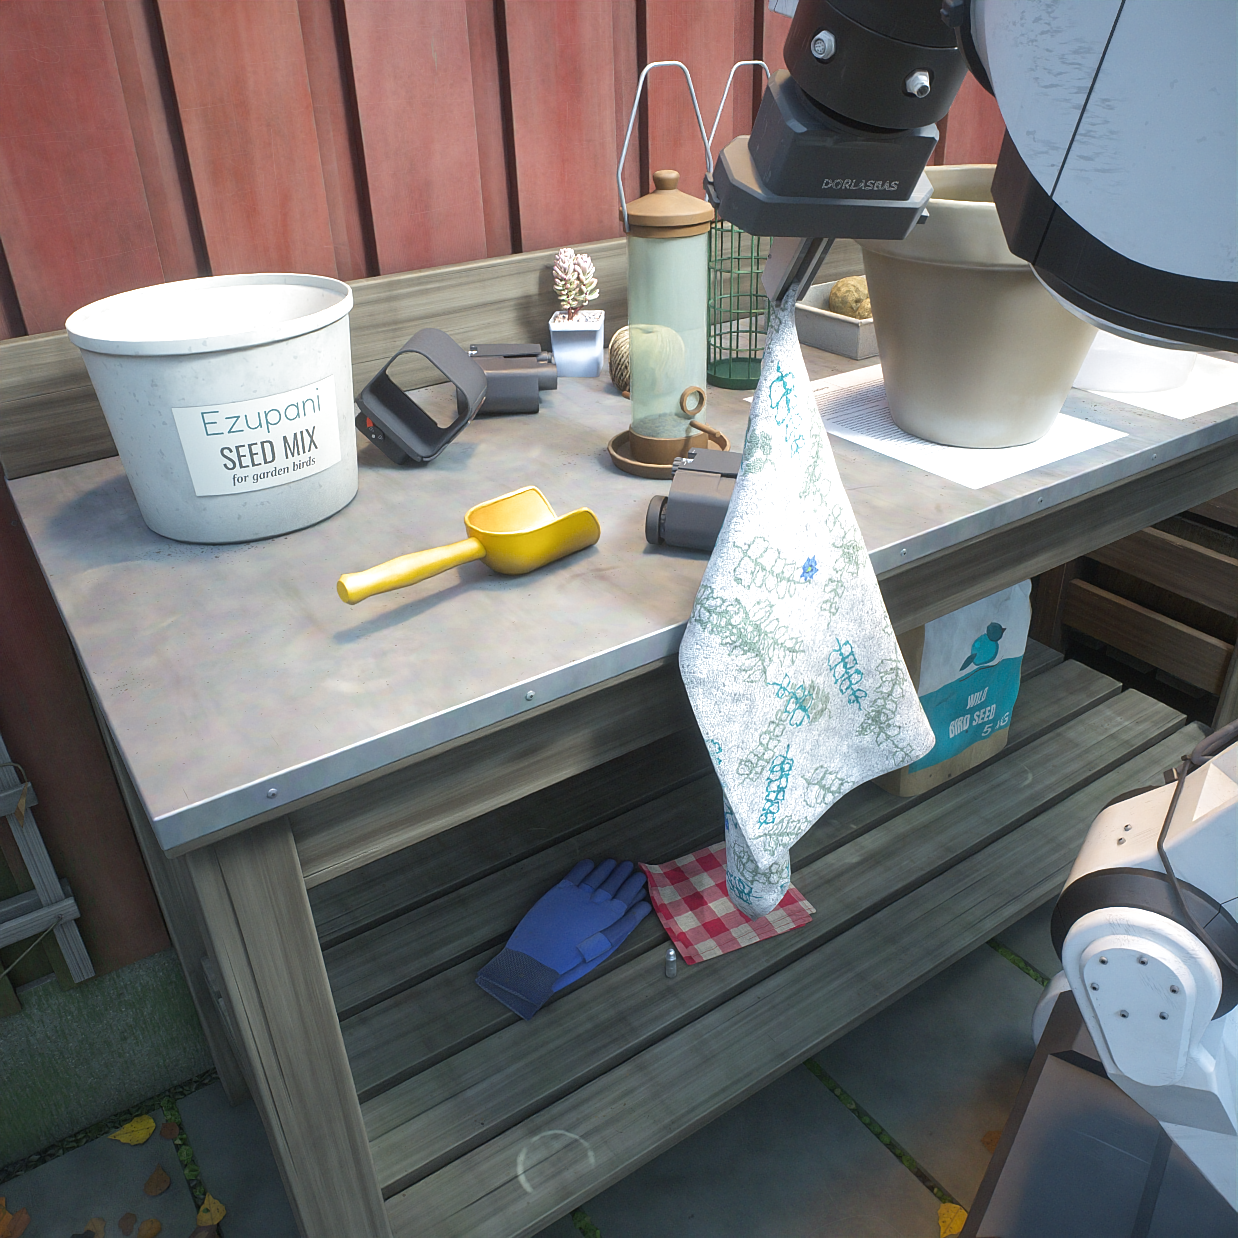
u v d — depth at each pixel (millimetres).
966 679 1373
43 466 975
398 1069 1087
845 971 1179
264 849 612
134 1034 1321
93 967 1216
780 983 1167
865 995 1149
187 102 946
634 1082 1065
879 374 1144
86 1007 1267
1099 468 905
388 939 1243
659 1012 1139
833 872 1314
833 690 753
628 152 1231
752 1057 1086
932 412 939
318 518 849
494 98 1118
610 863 1306
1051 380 903
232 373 752
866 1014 1137
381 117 1044
